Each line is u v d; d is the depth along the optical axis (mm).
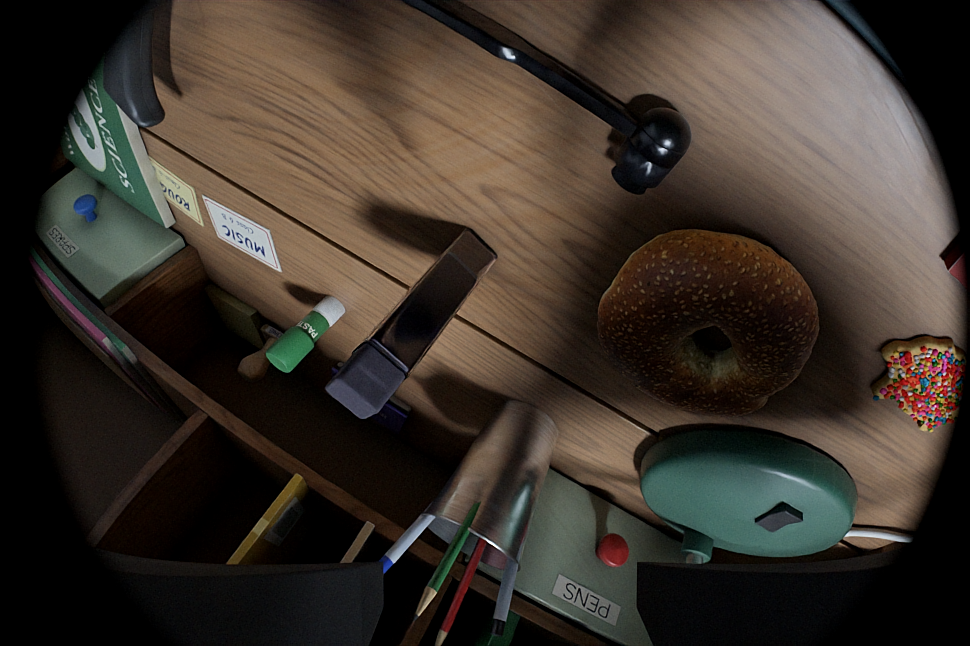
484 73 160
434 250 244
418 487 486
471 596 348
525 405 313
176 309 418
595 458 327
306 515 364
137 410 437
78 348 449
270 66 202
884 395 165
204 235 374
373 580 76
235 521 409
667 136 128
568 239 197
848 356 169
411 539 258
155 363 329
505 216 204
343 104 200
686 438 246
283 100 215
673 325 166
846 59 104
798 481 205
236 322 466
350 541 433
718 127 136
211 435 338
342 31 172
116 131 298
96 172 377
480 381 325
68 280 341
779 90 119
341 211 258
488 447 288
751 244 146
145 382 362
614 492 353
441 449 468
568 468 360
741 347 163
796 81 115
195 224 368
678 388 195
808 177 132
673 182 156
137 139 305
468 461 286
